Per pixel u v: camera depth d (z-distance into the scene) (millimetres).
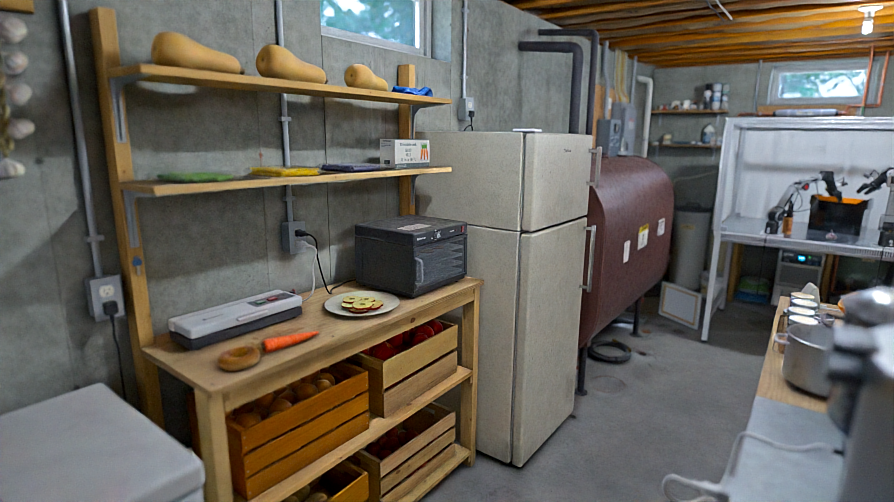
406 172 1874
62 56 1198
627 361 3380
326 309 1714
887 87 4129
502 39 2785
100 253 1324
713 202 4970
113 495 881
